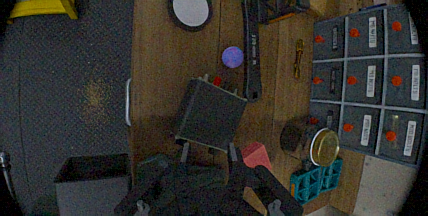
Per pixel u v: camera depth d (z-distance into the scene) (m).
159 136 0.295
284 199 0.135
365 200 0.468
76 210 0.135
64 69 0.937
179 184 0.145
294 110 0.425
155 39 0.279
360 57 0.338
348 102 0.361
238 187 0.142
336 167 0.518
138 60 0.272
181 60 0.300
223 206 0.122
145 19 0.270
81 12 0.944
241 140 0.367
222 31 0.327
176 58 0.296
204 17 0.304
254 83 0.351
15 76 0.829
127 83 0.382
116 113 1.076
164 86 0.292
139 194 0.141
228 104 0.296
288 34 0.396
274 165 0.413
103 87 1.034
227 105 0.296
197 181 0.282
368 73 0.324
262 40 0.367
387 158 0.292
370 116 0.321
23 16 0.811
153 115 0.288
